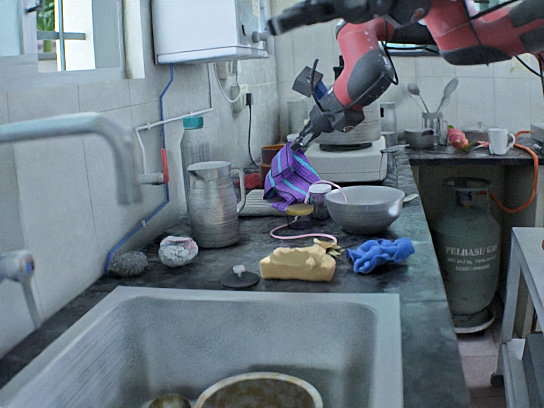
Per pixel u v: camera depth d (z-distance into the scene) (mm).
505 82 2298
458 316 2144
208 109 1509
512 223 2286
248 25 1192
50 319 754
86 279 877
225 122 1703
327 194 1128
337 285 828
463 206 2135
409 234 1048
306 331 785
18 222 693
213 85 1580
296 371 804
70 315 768
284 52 2498
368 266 849
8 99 661
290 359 802
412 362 584
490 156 1871
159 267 963
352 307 759
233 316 807
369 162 1474
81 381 682
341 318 769
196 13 1099
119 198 464
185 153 1174
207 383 846
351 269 890
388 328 670
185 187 1205
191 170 1013
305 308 778
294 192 1231
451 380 535
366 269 852
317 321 778
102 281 906
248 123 1994
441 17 675
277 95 2548
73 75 903
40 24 4742
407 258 918
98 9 1060
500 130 1864
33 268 536
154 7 1114
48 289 762
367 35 1032
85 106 874
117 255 942
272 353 806
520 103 2307
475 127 2233
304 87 1095
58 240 796
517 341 1676
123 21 1082
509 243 2345
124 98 1019
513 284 1633
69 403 644
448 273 2103
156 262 991
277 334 797
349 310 762
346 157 1483
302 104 2325
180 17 1109
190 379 851
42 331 713
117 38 1070
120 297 829
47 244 765
